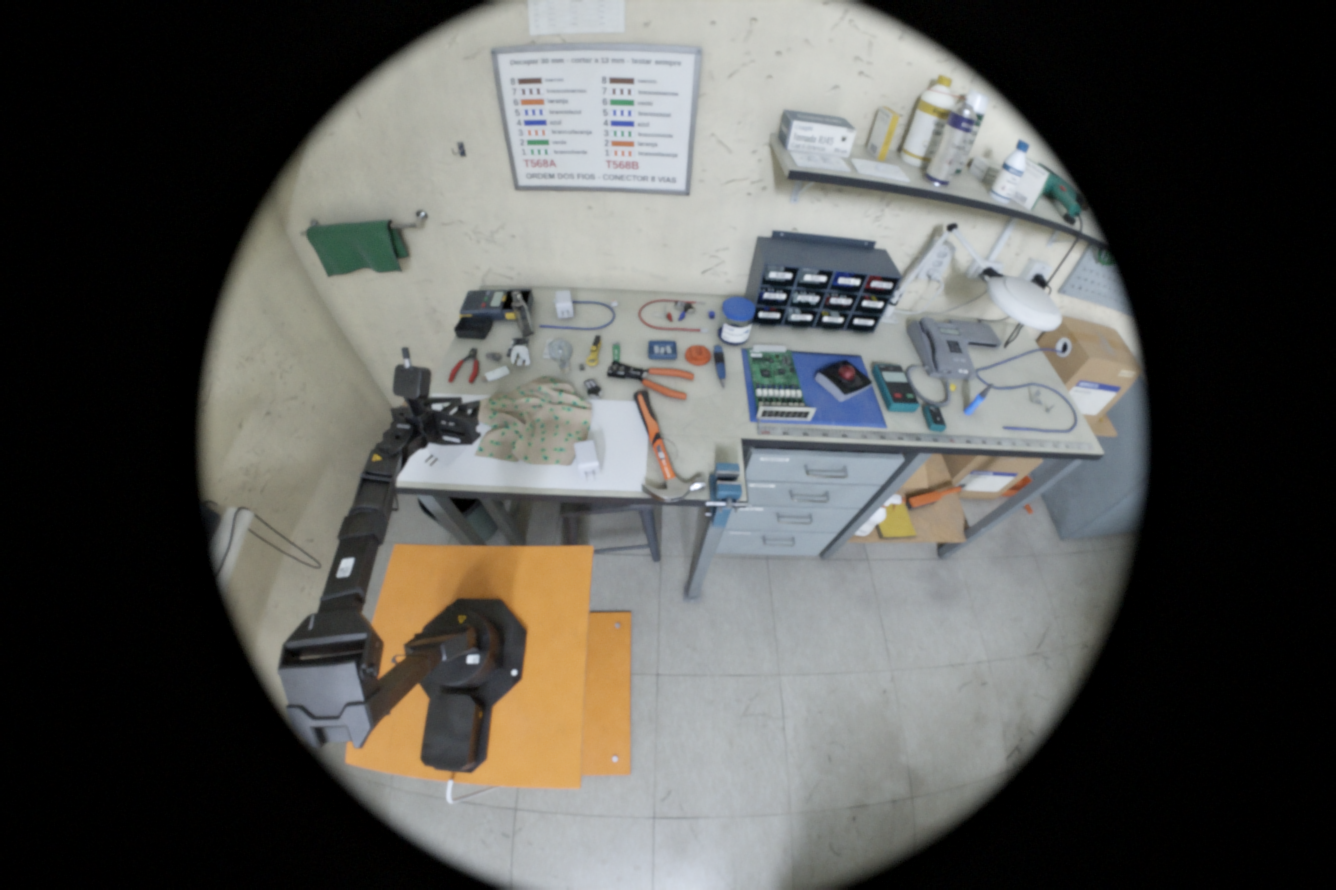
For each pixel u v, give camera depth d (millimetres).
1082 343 1212
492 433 941
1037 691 1421
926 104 792
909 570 1727
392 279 1268
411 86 823
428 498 964
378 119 875
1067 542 1828
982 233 1112
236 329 954
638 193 1072
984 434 1045
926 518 1646
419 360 1567
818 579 1690
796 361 1158
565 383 1026
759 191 1062
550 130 929
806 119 836
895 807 1209
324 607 377
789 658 1505
